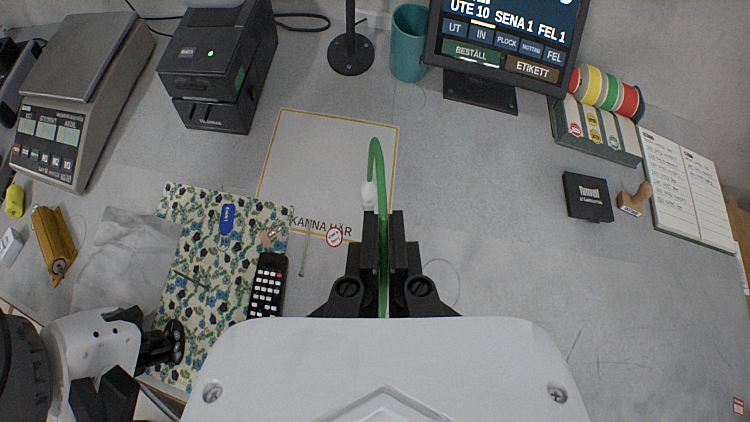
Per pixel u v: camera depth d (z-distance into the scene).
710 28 0.446
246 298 0.450
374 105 0.587
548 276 0.474
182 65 0.443
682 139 0.605
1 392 0.140
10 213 0.454
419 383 0.066
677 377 0.403
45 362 0.201
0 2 0.651
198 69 0.439
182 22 0.483
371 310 0.119
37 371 0.191
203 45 0.459
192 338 0.423
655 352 0.422
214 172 0.528
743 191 0.743
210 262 0.467
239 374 0.070
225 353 0.075
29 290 0.426
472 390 0.064
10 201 0.451
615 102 0.546
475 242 0.494
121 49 0.542
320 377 0.069
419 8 0.561
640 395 0.397
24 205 0.490
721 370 0.400
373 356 0.073
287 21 0.673
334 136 0.559
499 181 0.536
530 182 0.537
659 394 0.395
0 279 0.427
